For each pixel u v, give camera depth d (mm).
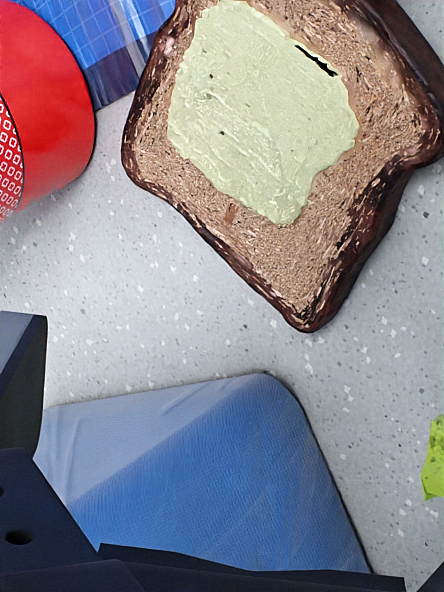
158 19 437
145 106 435
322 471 460
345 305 434
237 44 395
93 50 465
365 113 379
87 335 539
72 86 464
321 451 471
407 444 440
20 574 101
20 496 119
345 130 384
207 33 401
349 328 437
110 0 449
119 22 450
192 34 408
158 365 515
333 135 387
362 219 396
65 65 463
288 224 417
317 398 461
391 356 429
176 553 126
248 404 446
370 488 461
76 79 466
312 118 389
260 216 423
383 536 466
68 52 466
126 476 408
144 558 124
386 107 373
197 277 479
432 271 403
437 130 365
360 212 396
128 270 504
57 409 555
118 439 458
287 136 399
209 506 419
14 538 113
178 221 473
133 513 397
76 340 546
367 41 367
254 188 416
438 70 365
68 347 552
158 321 504
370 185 389
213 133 418
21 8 469
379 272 418
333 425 461
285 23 383
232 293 469
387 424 443
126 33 450
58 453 479
